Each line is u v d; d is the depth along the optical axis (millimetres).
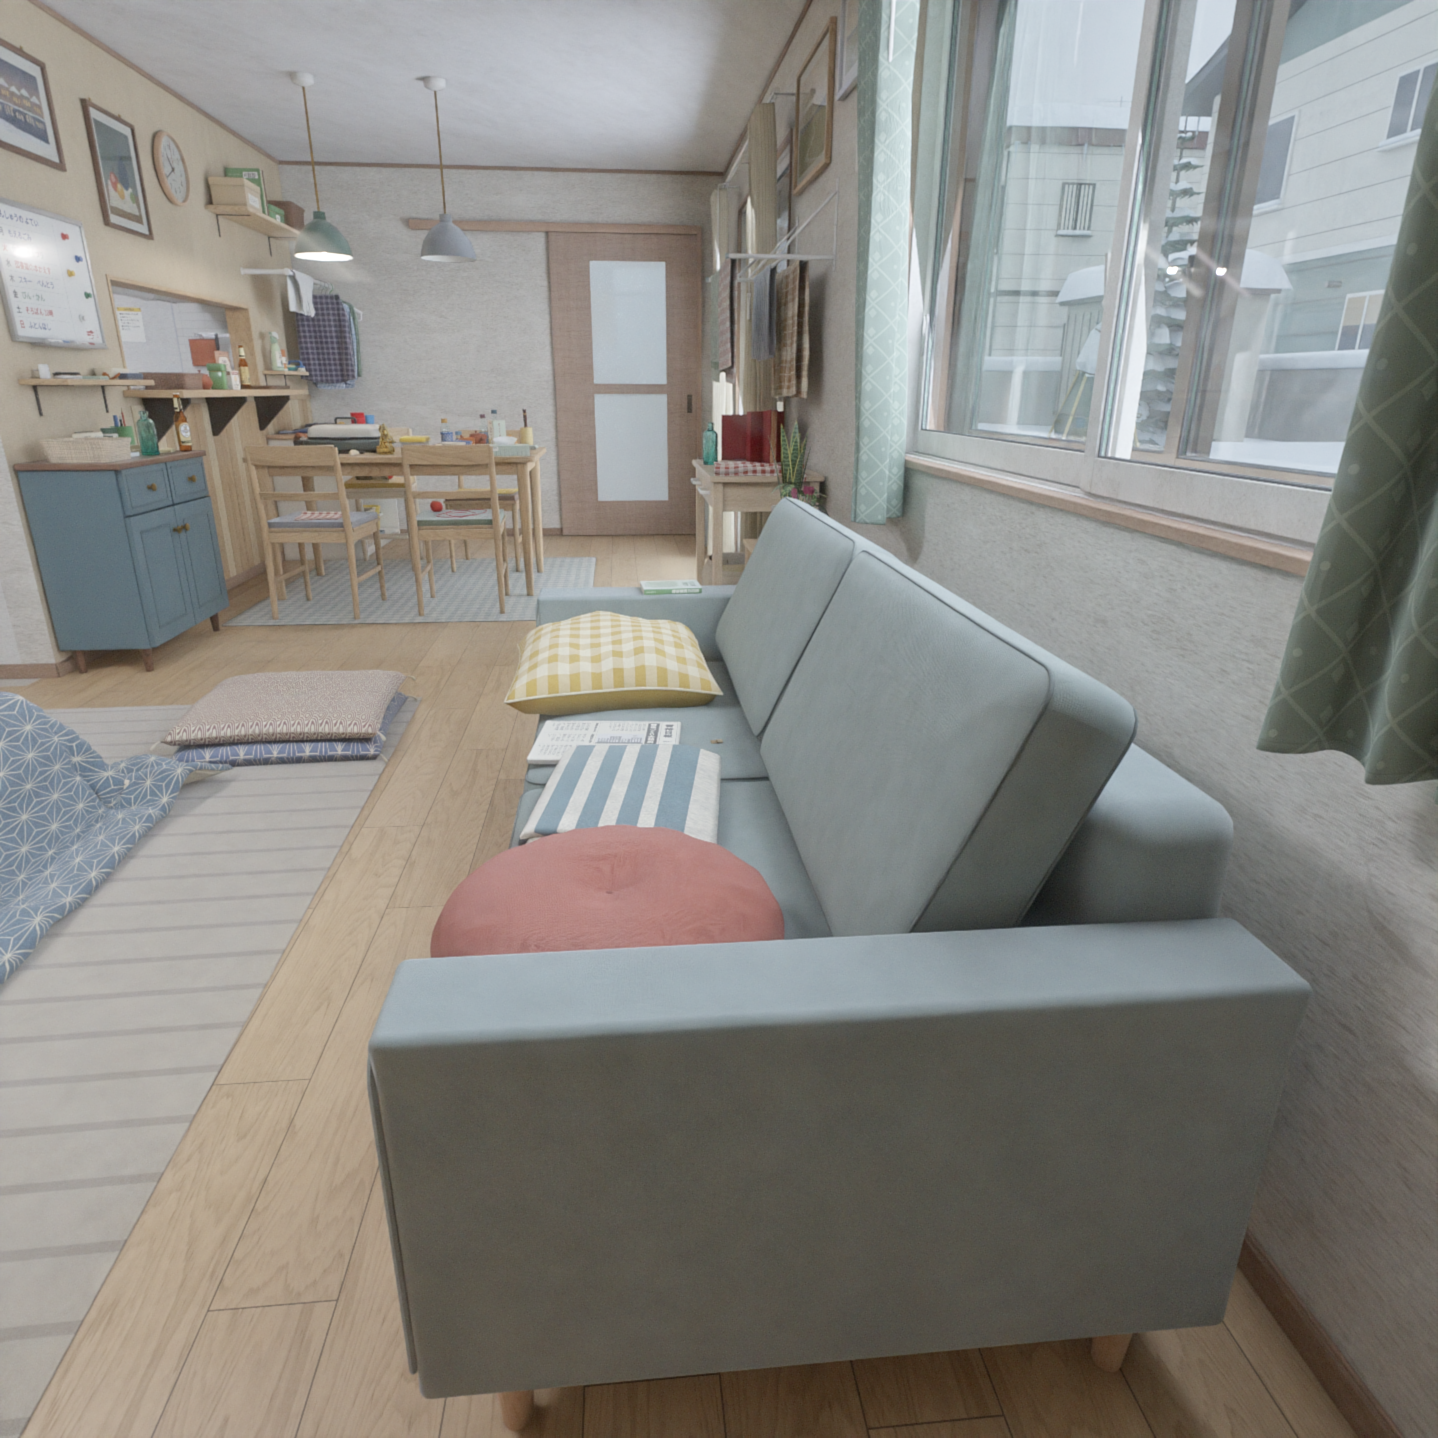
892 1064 800
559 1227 825
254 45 3929
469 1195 806
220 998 1662
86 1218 1222
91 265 3789
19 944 1756
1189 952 864
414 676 3524
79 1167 1302
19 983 1702
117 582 3414
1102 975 830
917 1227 864
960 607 1124
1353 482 758
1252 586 1112
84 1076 1473
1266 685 1093
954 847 901
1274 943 1092
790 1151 819
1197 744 1228
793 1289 877
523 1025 762
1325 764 1004
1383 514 768
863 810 1077
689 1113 797
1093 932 896
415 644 3961
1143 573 1344
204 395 4228
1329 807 1000
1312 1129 1039
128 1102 1420
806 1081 798
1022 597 1754
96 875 2017
